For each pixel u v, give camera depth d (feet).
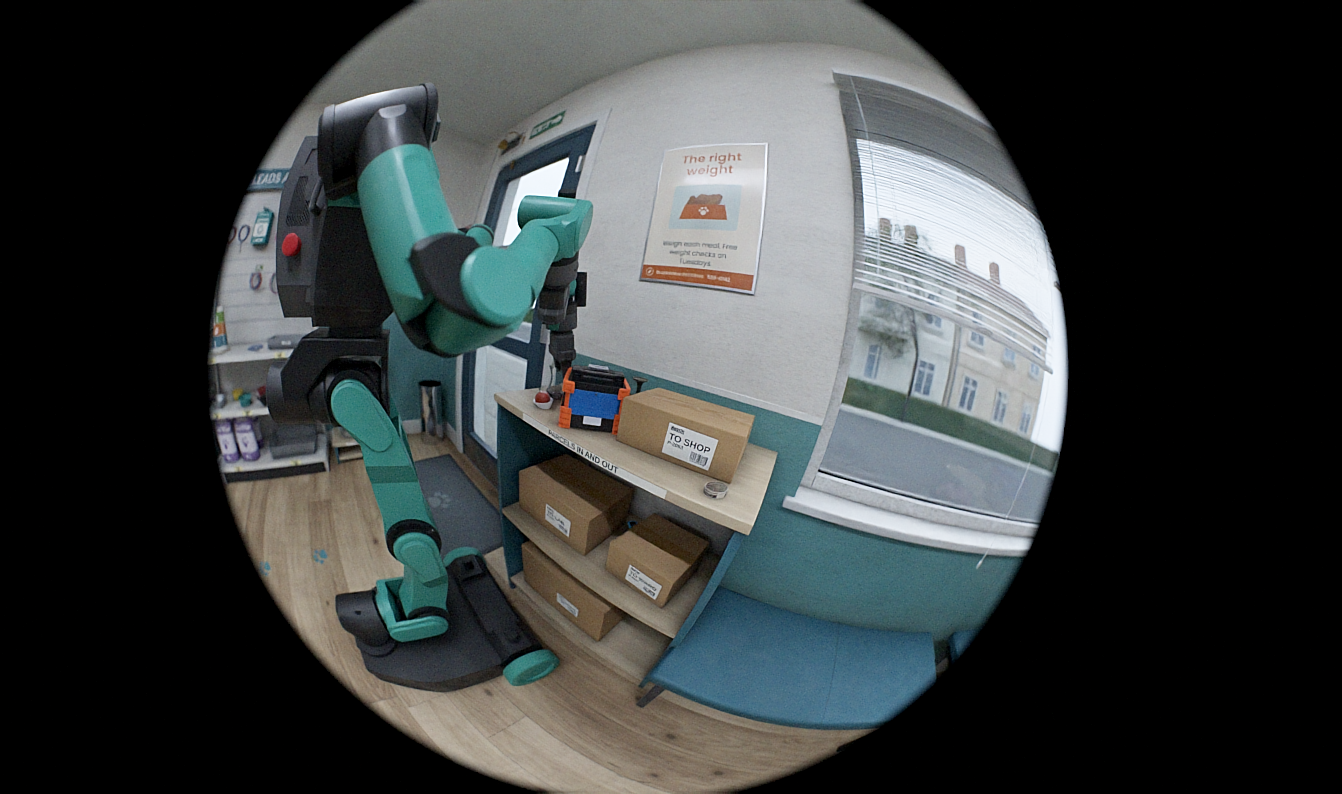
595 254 3.270
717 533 2.491
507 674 1.351
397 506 1.256
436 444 5.879
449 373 6.115
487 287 0.678
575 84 3.289
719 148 2.282
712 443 1.624
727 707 0.862
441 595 1.516
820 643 1.298
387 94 0.314
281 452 1.973
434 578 1.344
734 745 0.769
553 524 2.412
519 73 2.775
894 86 0.809
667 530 2.316
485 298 0.667
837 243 1.838
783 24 1.127
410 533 1.253
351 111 0.234
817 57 1.322
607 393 2.019
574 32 1.897
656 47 2.239
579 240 1.262
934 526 1.364
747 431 1.628
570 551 2.264
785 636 1.491
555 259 1.272
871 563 1.622
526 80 3.020
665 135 2.629
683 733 1.058
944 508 1.398
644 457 1.793
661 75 2.535
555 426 1.998
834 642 1.253
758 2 0.877
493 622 1.861
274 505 1.268
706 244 2.485
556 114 3.753
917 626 0.988
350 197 0.588
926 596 1.078
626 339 3.075
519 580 2.825
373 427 1.041
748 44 1.744
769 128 1.970
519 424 2.630
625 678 1.865
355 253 0.741
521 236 1.045
